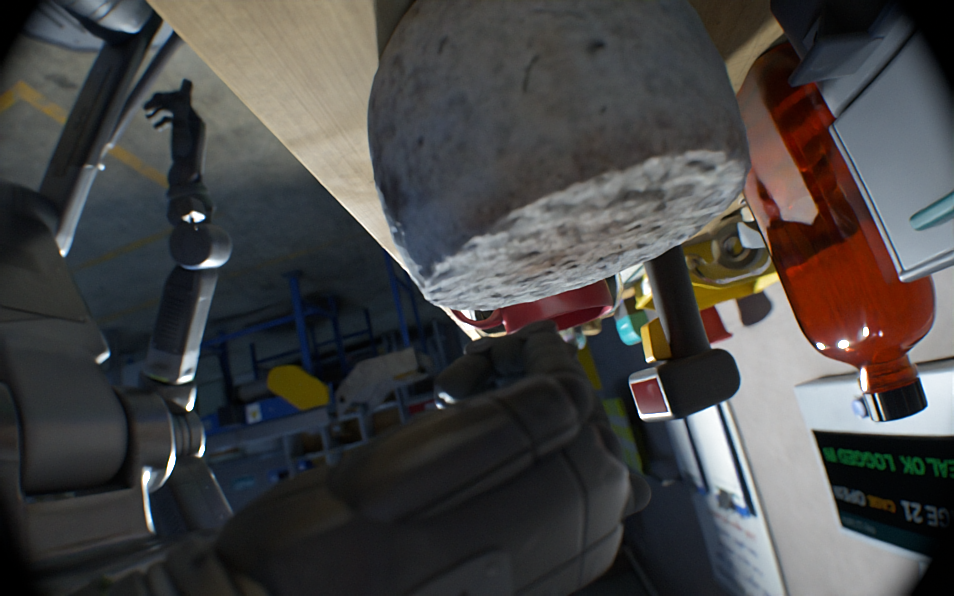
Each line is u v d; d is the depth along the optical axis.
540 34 0.123
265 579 0.086
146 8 0.644
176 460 0.626
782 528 0.964
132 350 3.166
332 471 0.104
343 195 0.276
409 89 0.145
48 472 0.355
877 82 0.141
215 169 1.580
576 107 0.120
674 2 0.133
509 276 0.188
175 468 0.608
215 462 5.015
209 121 1.352
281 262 2.463
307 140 0.219
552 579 0.118
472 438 0.105
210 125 1.370
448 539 0.100
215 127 1.385
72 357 0.439
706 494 1.429
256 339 3.726
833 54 0.136
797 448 0.833
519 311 0.315
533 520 0.107
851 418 0.586
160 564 0.089
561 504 0.109
